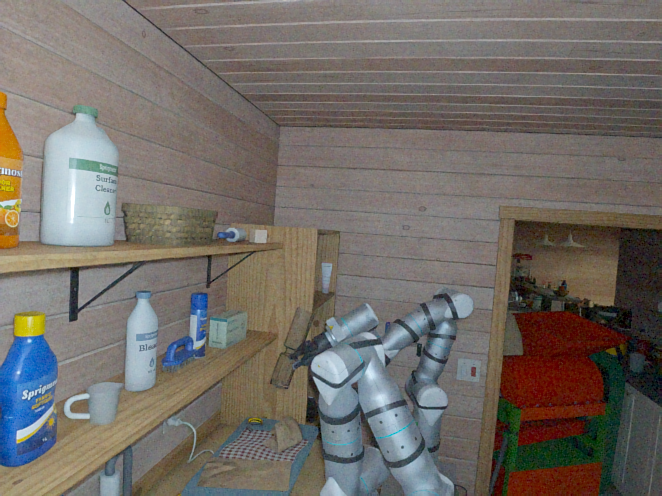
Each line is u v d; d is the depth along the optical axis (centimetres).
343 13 109.7
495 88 155.8
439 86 158.5
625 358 343.6
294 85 169.1
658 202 202.1
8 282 83.3
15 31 80.2
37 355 73.1
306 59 142.0
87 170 79.4
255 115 202.7
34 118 86.2
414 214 225.9
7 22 78.0
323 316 230.9
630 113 170.0
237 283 184.6
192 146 149.1
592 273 855.4
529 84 148.9
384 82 158.7
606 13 98.7
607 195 206.7
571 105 167.1
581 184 209.0
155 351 110.8
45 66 87.5
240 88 177.0
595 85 144.1
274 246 166.5
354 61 140.9
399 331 160.7
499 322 217.1
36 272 89.8
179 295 148.3
